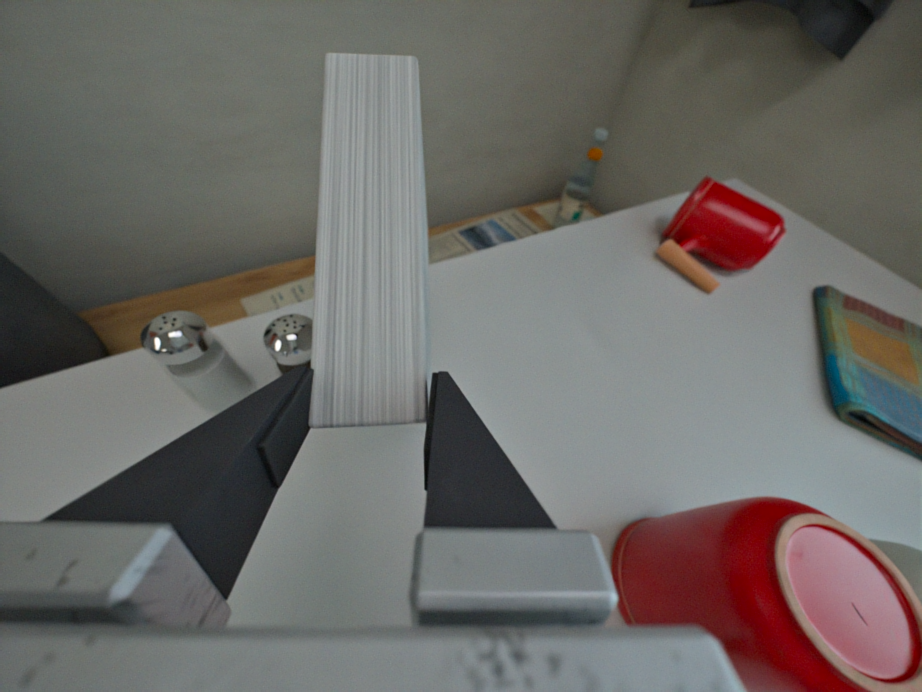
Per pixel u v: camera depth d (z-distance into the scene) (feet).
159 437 0.794
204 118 1.720
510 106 2.580
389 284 0.378
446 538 0.180
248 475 0.253
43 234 1.722
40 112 1.429
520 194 3.360
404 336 0.366
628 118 3.103
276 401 0.296
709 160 2.696
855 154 2.056
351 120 0.421
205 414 0.840
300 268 2.419
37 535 0.170
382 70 0.441
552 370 1.075
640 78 2.902
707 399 1.098
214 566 0.218
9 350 1.261
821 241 1.858
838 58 1.897
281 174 2.100
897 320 1.437
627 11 2.499
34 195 1.602
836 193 2.180
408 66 0.446
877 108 1.927
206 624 0.208
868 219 2.104
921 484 1.027
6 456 0.727
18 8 1.225
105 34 1.369
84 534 0.172
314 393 0.346
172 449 0.241
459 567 0.168
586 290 1.325
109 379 0.855
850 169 2.094
